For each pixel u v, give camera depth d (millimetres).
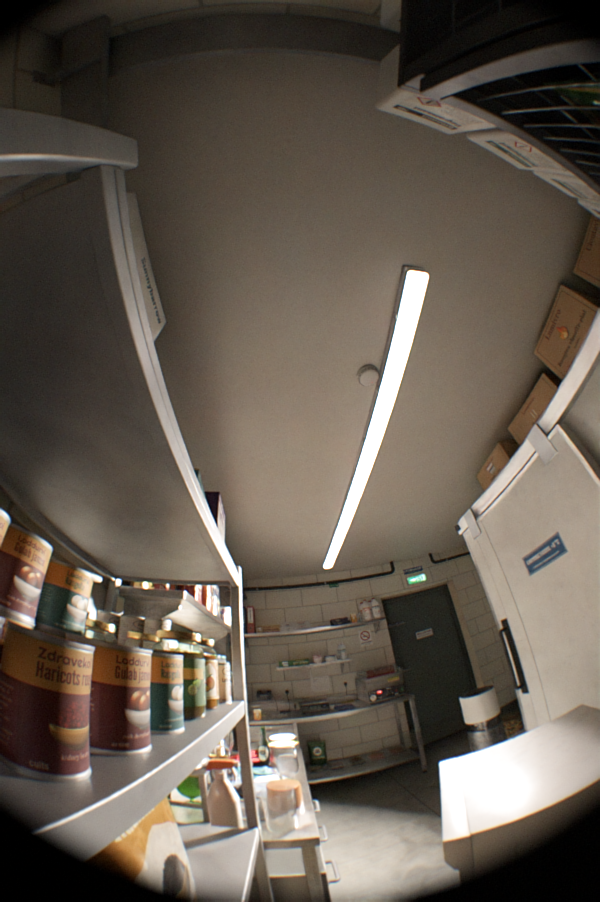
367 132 618
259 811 349
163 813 104
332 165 700
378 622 2696
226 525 2174
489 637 2553
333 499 2047
